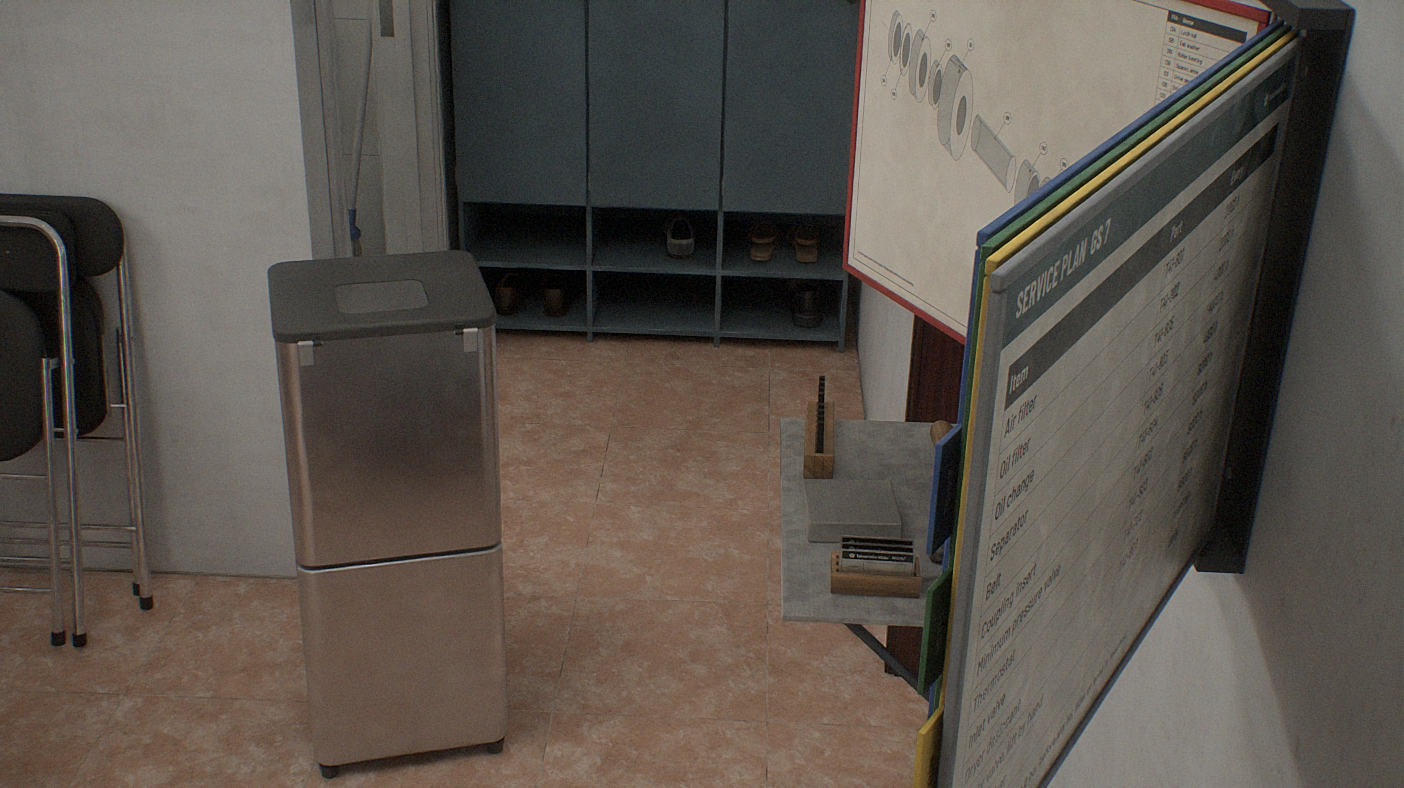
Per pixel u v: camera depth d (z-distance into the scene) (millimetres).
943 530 624
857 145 1372
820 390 1922
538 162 4340
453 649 2770
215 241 3100
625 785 2830
